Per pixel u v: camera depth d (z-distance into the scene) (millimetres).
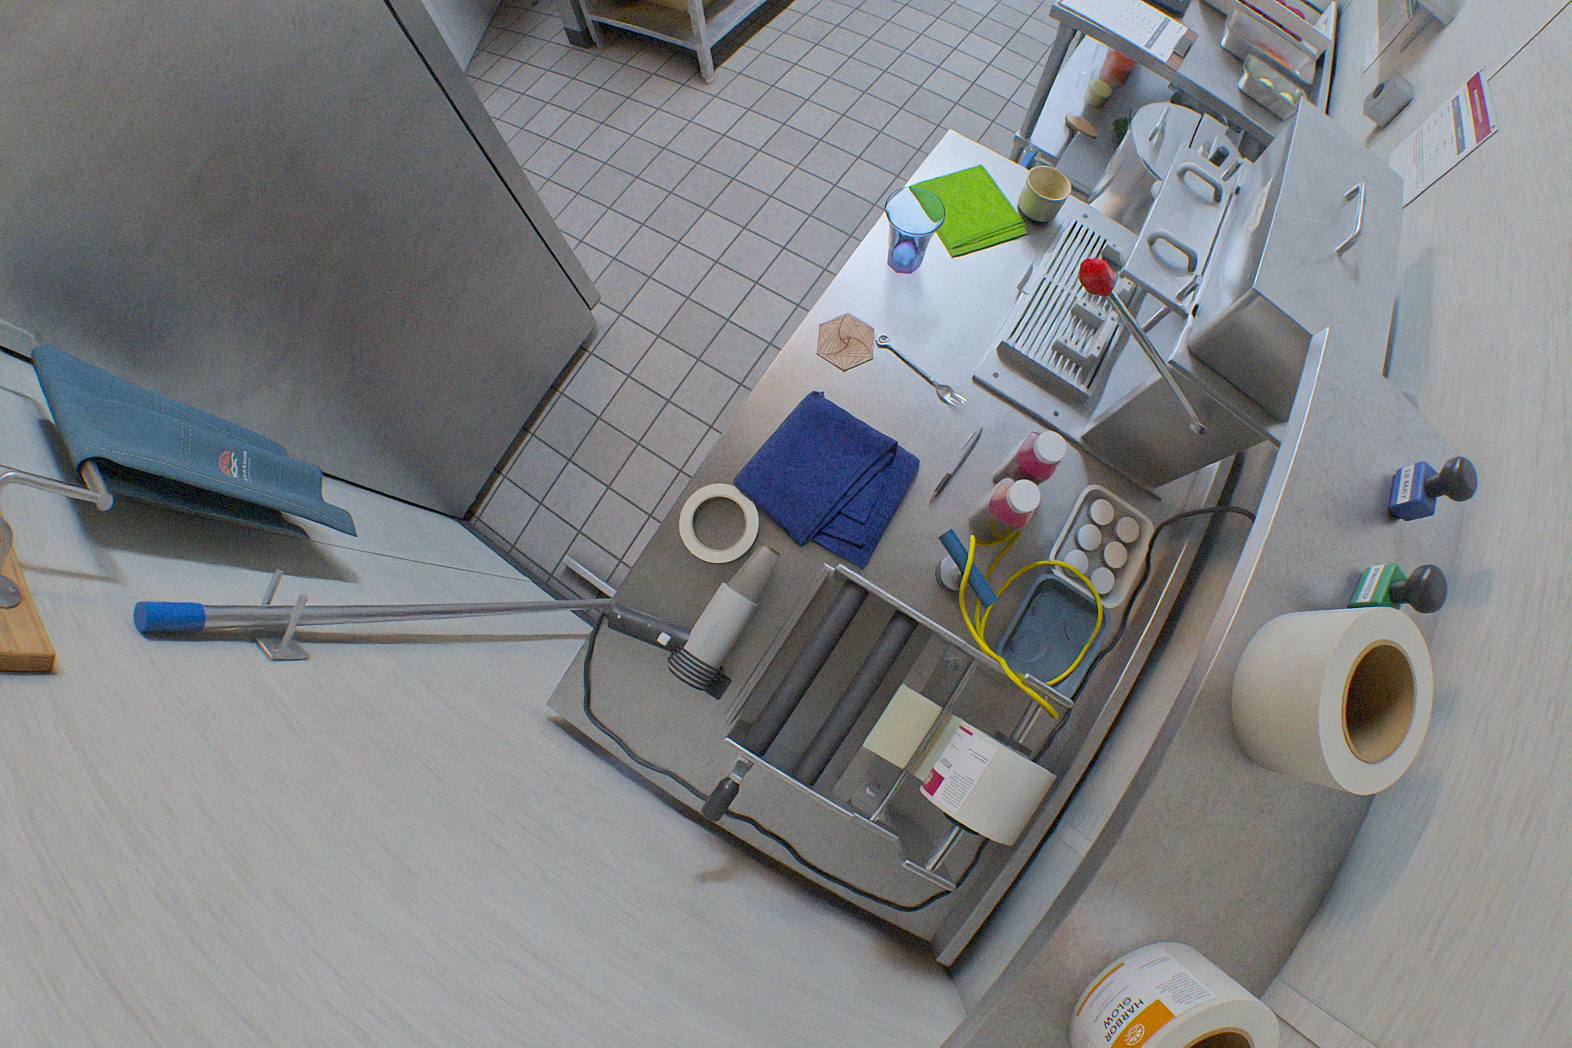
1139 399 735
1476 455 390
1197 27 1132
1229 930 333
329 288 920
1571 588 240
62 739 204
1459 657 329
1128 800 366
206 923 205
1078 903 342
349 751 470
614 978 424
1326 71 1054
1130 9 1127
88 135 366
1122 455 885
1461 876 229
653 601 895
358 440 1201
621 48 2185
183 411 578
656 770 845
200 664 390
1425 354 517
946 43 2176
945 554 905
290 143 676
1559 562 259
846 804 720
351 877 335
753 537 885
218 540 584
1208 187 669
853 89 2119
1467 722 293
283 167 691
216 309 712
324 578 747
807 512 890
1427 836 276
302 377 965
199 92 485
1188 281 609
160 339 634
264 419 920
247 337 800
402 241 1021
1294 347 508
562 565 1805
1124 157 1076
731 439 936
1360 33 978
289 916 261
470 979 325
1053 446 761
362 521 1093
